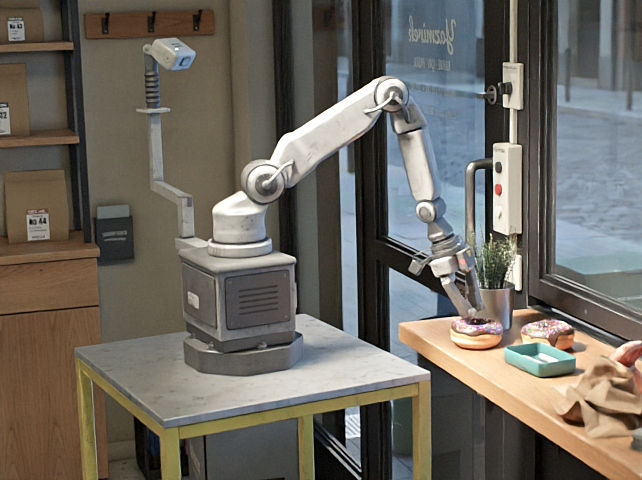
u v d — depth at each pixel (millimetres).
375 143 3770
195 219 4931
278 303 2438
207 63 4842
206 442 4174
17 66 4460
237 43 4740
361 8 3771
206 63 4841
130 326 4922
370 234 3858
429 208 2523
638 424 2090
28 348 4408
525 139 2830
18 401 4428
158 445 4828
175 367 2493
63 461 4514
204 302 2443
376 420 3944
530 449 2932
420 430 2431
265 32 4635
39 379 4438
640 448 1965
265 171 2437
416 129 2496
